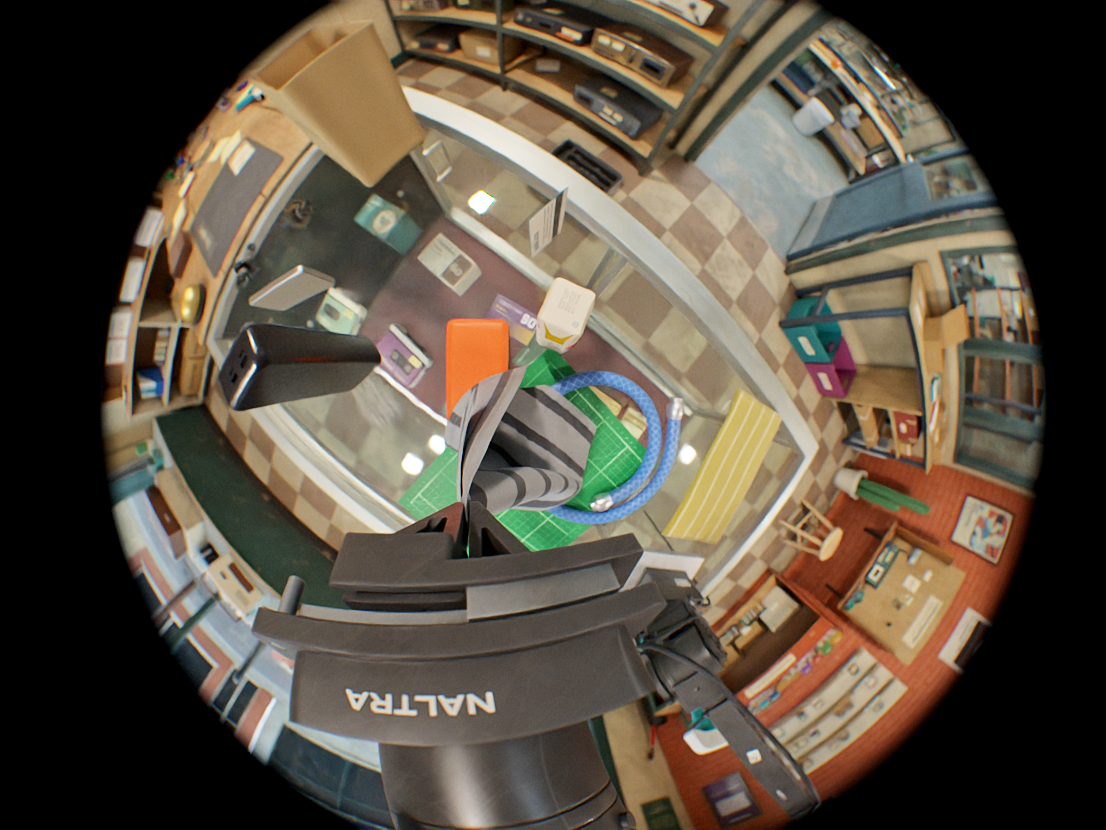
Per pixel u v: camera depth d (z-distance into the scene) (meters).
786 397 0.374
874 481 1.564
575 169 1.031
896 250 0.585
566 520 0.330
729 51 0.366
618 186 1.115
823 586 1.463
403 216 0.367
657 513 1.470
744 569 1.743
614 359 0.795
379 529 0.301
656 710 1.448
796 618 1.467
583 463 0.313
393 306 0.660
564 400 0.286
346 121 0.113
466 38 0.512
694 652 0.196
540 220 0.205
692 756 1.006
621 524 1.441
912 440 0.946
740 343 0.341
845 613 1.016
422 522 0.078
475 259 0.679
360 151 0.160
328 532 1.160
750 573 1.773
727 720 0.134
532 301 0.727
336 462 0.296
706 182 1.181
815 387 1.554
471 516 0.097
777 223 1.295
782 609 1.535
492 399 0.204
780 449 1.572
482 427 0.160
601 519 0.318
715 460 0.352
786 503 1.692
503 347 0.270
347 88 0.078
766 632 1.599
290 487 1.074
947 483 0.810
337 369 0.190
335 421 1.086
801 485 1.695
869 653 0.696
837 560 1.500
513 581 0.055
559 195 0.190
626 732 1.394
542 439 0.292
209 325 0.184
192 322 0.152
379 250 0.541
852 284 0.952
